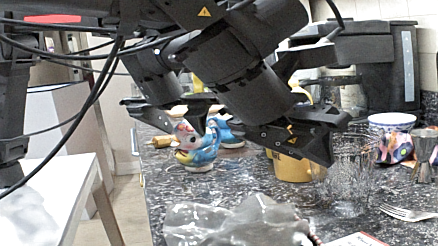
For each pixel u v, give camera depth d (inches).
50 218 21.23
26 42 22.88
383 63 29.58
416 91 29.32
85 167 31.92
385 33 27.24
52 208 22.85
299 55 13.44
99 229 77.34
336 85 29.17
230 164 25.40
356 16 38.04
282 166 21.00
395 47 27.92
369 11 35.53
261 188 20.56
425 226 13.82
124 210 87.43
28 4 9.22
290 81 24.10
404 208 15.89
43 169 32.03
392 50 27.60
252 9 11.51
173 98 20.90
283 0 11.80
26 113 75.12
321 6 44.61
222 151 28.68
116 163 114.59
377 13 34.36
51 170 31.59
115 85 108.70
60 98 77.78
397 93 29.02
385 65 29.38
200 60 11.57
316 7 45.89
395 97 29.21
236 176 22.91
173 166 25.98
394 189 18.24
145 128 40.18
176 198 20.11
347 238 13.93
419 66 30.57
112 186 102.55
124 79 108.86
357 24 26.38
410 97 29.27
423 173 18.57
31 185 27.70
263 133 15.26
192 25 10.50
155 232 16.16
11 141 25.61
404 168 21.08
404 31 27.65
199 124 21.72
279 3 11.76
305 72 46.98
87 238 73.04
